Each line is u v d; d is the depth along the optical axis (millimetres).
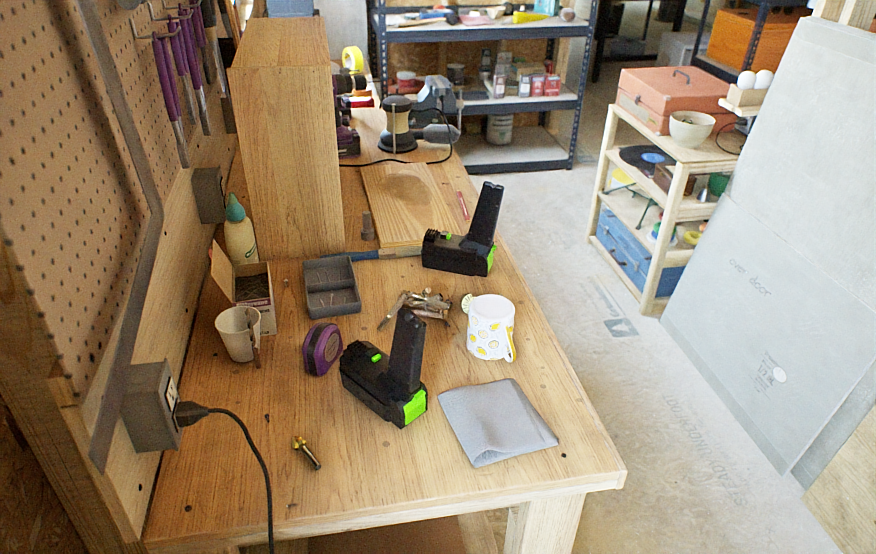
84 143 670
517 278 1234
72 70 655
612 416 2120
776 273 1977
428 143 1837
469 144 3995
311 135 1148
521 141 4049
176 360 975
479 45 4009
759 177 2082
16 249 508
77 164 646
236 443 873
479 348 1020
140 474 767
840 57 1781
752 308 2067
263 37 1256
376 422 909
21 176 527
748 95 2135
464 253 1214
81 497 875
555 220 3305
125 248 770
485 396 934
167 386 740
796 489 1876
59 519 870
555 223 3277
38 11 587
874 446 1623
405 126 1763
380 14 3139
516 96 3633
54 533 852
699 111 2363
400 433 892
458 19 3415
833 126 1799
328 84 1100
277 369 1003
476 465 840
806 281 1863
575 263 2945
